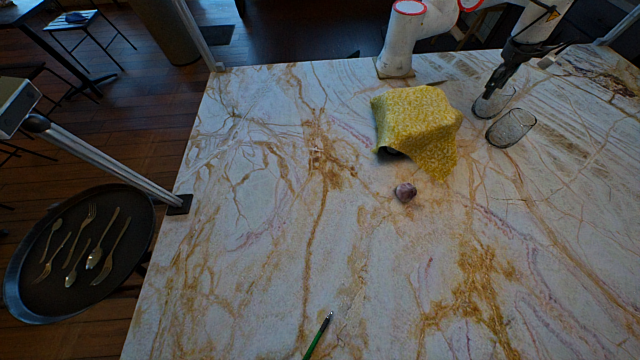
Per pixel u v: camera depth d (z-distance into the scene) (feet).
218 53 8.046
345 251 1.667
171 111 6.448
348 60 2.995
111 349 3.503
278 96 2.630
